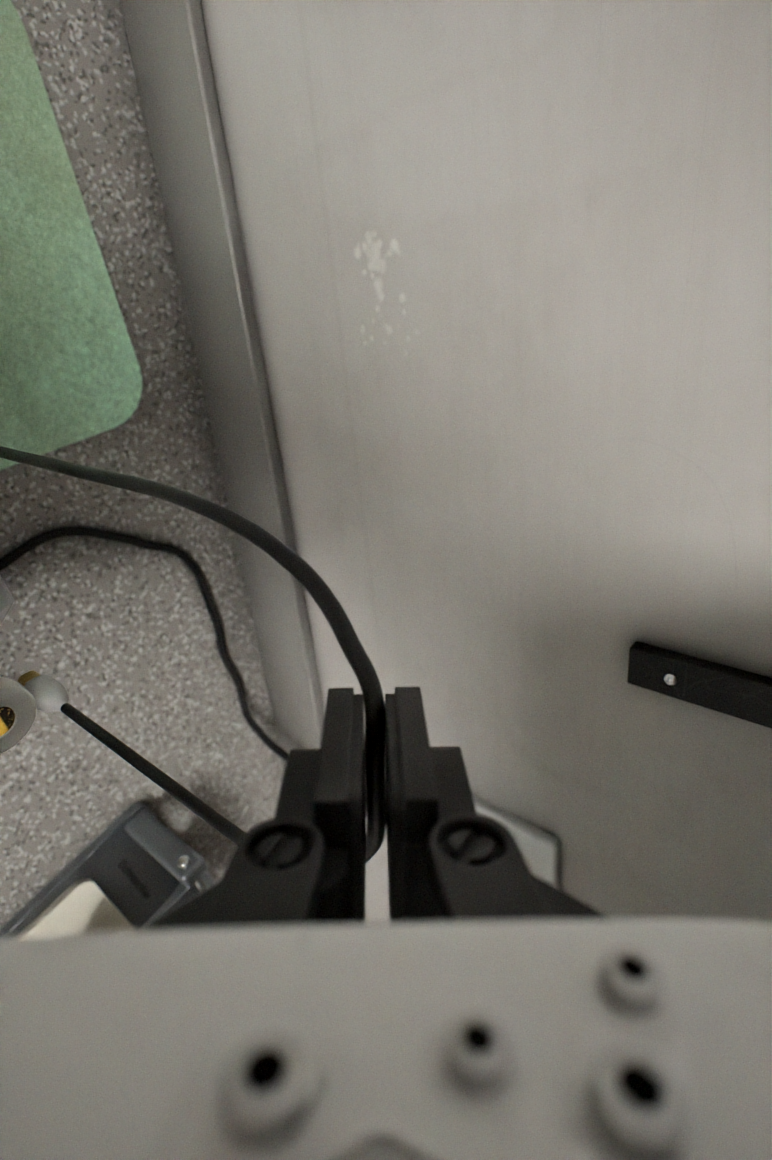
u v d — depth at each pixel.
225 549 0.487
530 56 0.244
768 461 0.244
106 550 0.417
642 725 0.326
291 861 0.088
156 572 0.447
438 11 0.259
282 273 0.369
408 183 0.296
